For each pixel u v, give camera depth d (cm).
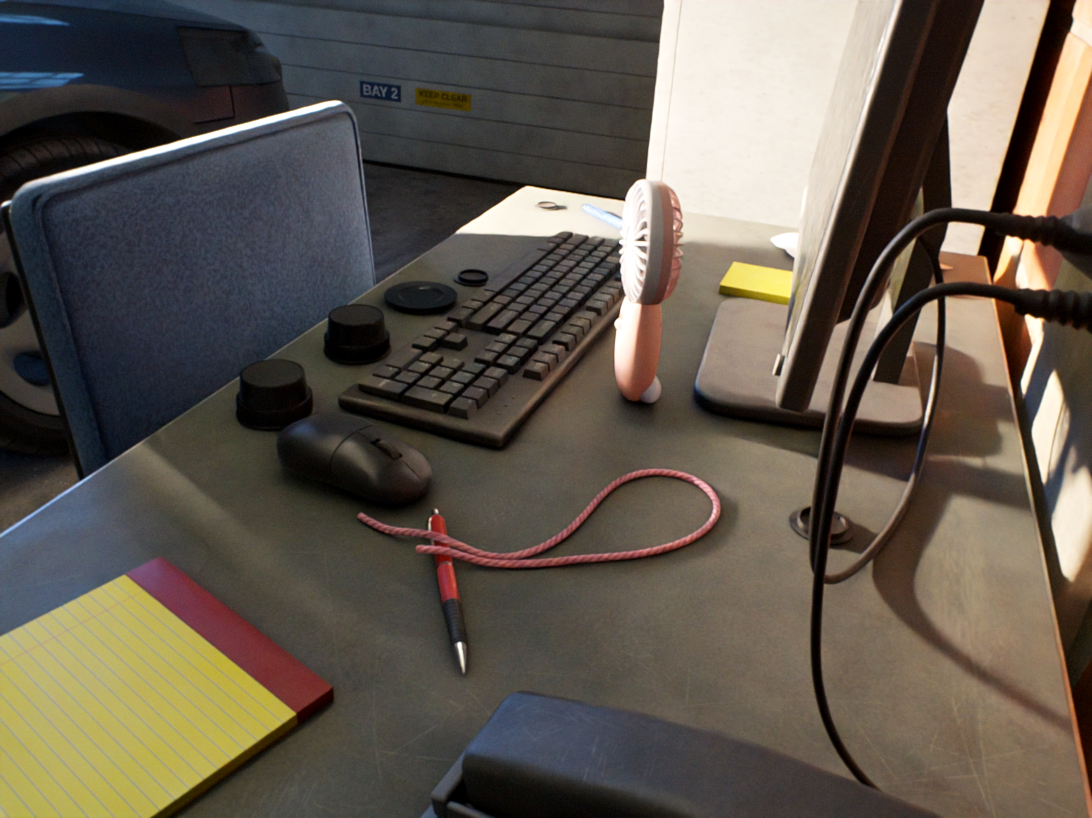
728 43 119.7
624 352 71.0
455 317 81.5
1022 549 59.3
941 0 49.5
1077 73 97.5
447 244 104.8
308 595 51.7
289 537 56.2
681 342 84.7
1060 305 27.4
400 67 393.7
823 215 55.3
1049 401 70.6
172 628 47.8
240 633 47.7
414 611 51.1
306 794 40.4
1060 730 46.0
